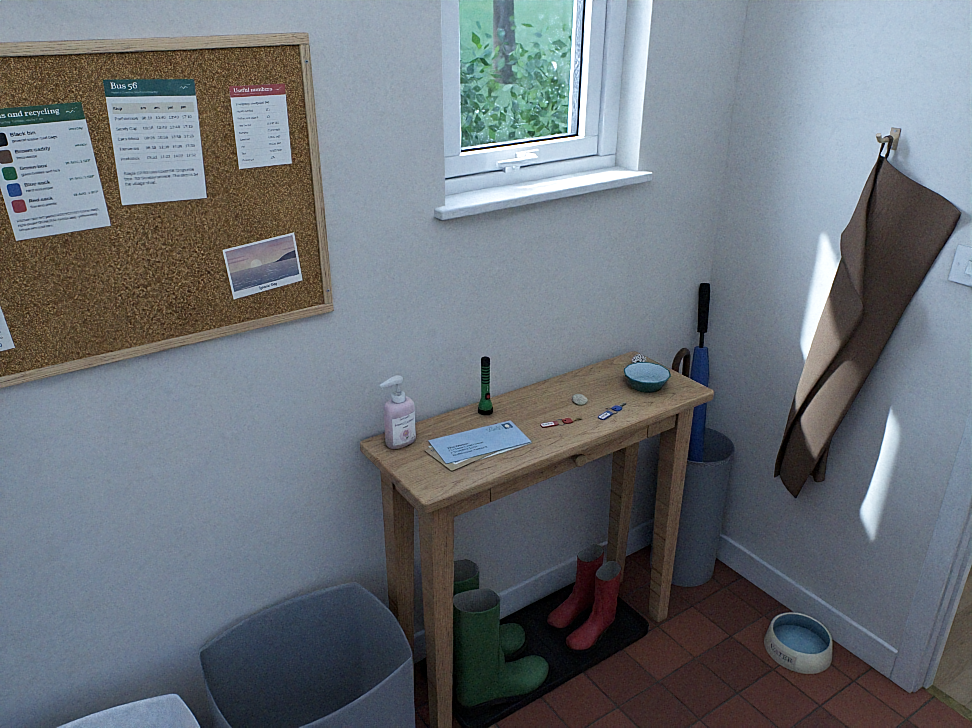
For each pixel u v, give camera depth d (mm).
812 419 2208
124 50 1369
